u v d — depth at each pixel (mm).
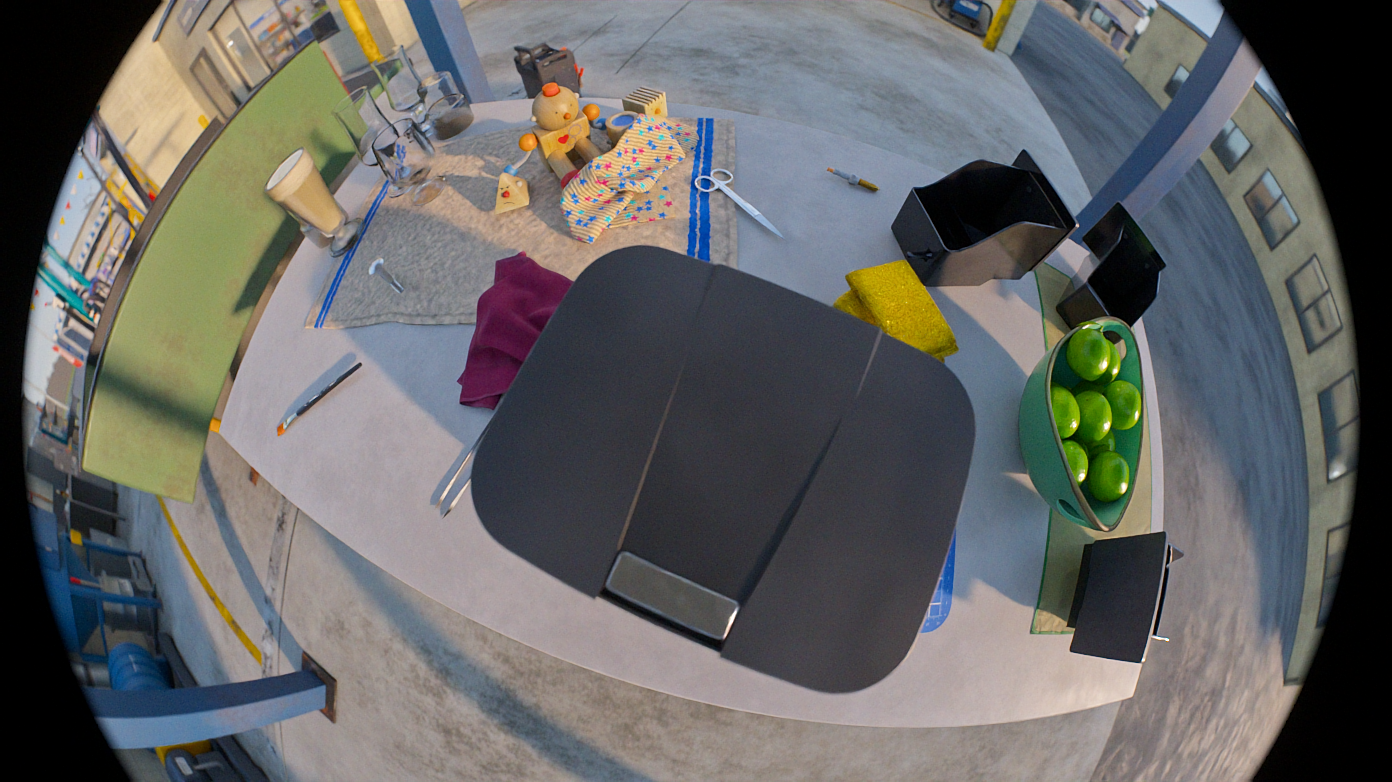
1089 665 286
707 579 190
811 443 208
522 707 930
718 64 1781
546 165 474
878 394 214
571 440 211
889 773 841
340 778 749
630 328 229
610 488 203
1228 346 1326
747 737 909
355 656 938
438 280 439
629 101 464
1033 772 753
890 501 197
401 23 2060
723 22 2015
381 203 496
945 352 346
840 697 308
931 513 193
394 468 374
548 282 424
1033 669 297
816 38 1959
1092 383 319
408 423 389
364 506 361
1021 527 348
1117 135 2128
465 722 902
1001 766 791
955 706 295
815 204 469
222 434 386
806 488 201
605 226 441
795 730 911
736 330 227
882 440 206
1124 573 232
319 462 375
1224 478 1014
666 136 465
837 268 438
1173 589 890
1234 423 1119
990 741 835
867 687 168
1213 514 962
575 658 323
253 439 384
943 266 387
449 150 524
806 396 215
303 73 635
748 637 180
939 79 1876
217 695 393
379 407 395
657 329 228
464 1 2563
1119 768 624
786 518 198
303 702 737
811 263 440
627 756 892
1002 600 326
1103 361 268
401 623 989
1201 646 720
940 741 861
